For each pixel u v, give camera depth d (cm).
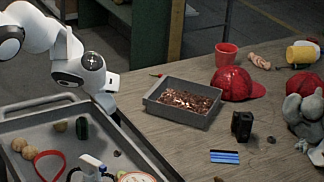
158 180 163.8
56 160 177.0
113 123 187.6
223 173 169.7
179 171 170.5
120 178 155.1
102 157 179.0
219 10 514.2
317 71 234.9
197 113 189.9
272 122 196.7
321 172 169.7
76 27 468.1
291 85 210.2
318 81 205.7
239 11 513.9
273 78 227.9
